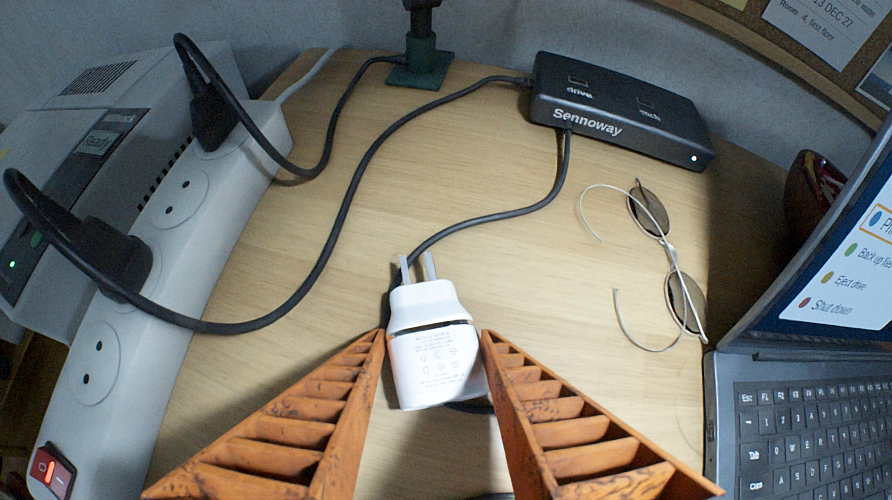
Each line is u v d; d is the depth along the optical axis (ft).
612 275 0.624
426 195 0.698
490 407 0.480
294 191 0.689
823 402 0.425
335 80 0.909
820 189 0.608
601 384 0.515
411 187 0.707
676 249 0.665
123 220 0.703
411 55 0.856
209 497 0.168
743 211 0.750
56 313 0.494
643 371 0.526
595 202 0.716
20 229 0.468
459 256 0.630
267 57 1.177
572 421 0.257
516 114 0.855
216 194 0.527
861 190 0.237
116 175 0.647
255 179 0.635
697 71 0.841
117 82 0.825
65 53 1.130
